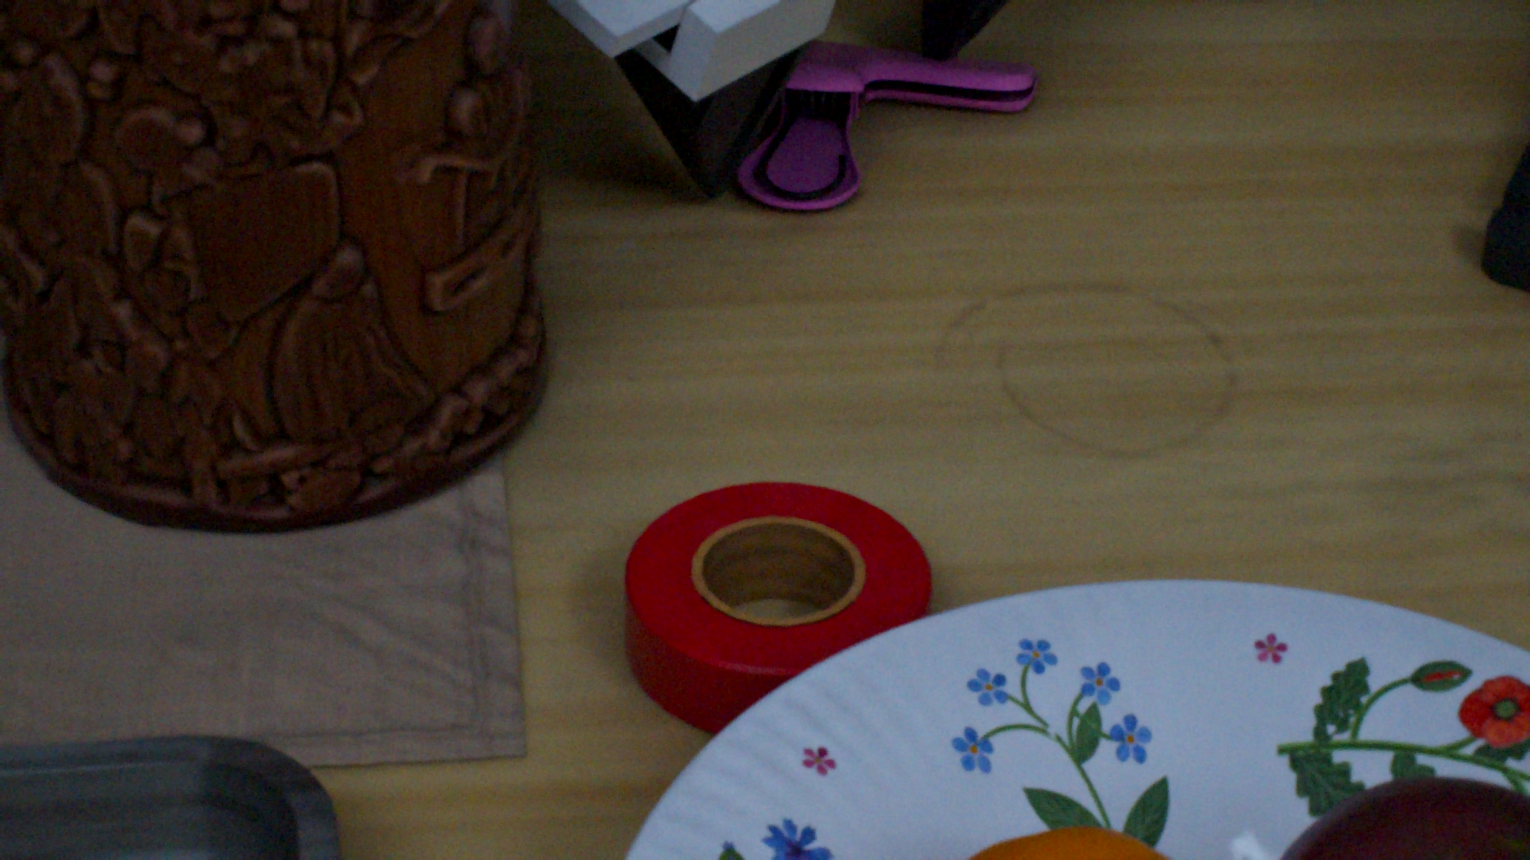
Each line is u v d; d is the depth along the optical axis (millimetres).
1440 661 593
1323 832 499
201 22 610
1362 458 710
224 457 668
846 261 769
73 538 677
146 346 653
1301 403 726
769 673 622
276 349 655
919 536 686
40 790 586
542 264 765
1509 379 735
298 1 608
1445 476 706
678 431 714
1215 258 773
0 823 588
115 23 609
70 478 685
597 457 706
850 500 664
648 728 636
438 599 664
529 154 679
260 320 651
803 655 625
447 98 646
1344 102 833
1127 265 770
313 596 664
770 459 706
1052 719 588
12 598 661
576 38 851
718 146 751
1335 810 507
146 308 652
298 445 667
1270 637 598
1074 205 790
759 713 577
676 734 634
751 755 569
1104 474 704
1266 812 585
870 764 574
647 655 636
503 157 663
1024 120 822
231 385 660
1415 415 724
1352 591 673
